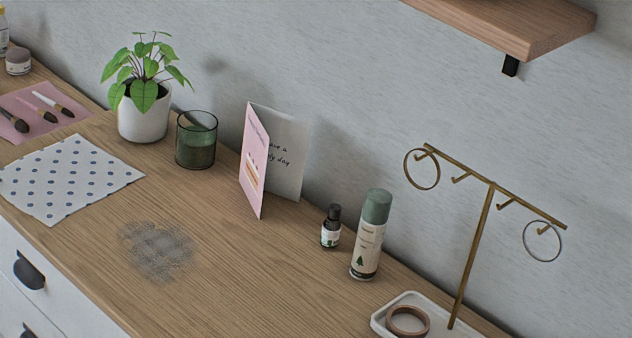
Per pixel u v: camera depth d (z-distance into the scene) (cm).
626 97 126.0
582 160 134.6
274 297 152.7
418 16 146.5
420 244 163.5
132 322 143.0
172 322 144.4
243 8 174.0
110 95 175.2
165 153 182.6
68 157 176.7
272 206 173.3
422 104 152.3
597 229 136.8
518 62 136.3
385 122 159.3
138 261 155.0
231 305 149.6
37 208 162.4
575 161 135.6
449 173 153.4
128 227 162.0
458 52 143.6
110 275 151.1
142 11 196.2
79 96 218.7
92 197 167.4
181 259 157.1
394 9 149.4
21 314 175.5
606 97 128.2
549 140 137.5
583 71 129.4
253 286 154.2
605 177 132.8
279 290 154.3
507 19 117.3
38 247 155.3
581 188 136.4
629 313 137.5
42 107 211.7
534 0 124.6
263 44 173.6
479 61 141.5
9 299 177.2
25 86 219.1
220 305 149.2
